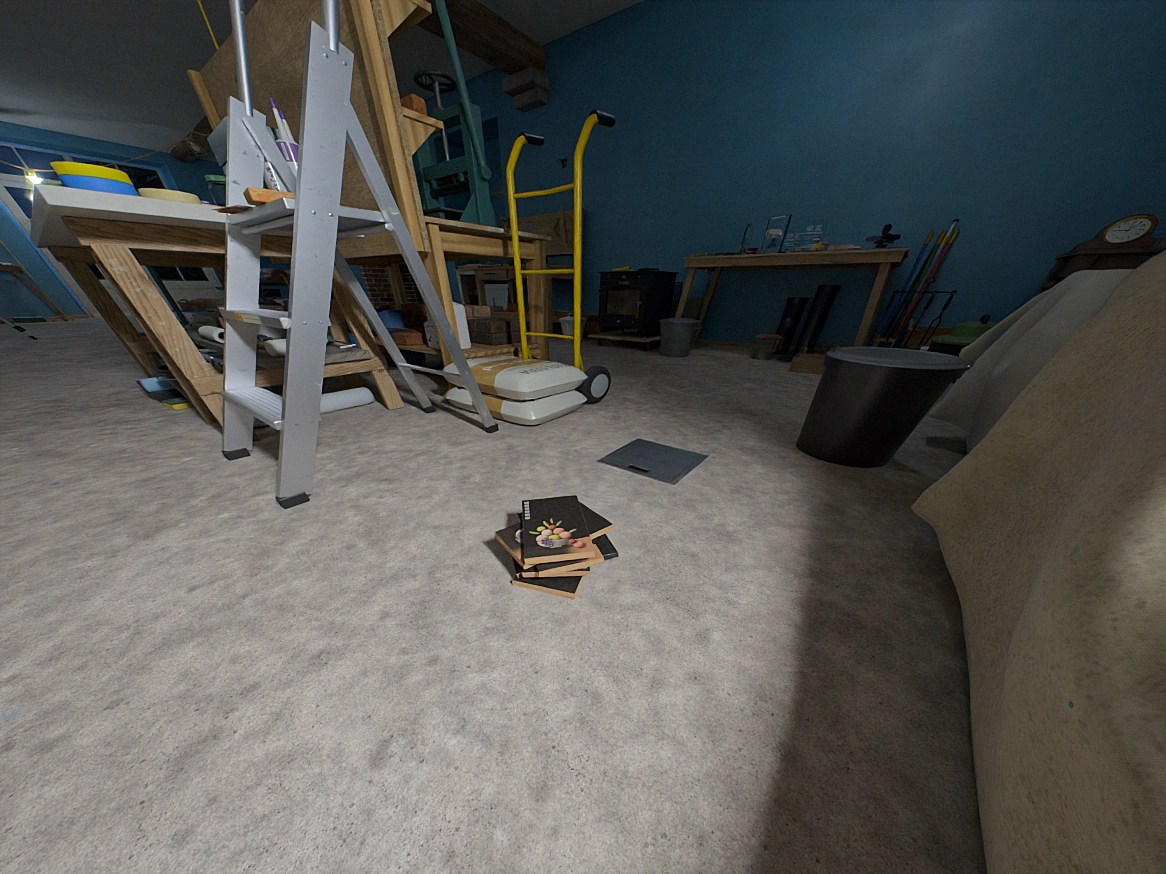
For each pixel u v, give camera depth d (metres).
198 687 0.435
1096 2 1.566
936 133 1.974
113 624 0.515
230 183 0.803
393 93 0.958
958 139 1.942
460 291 4.778
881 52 1.949
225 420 0.960
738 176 2.550
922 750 0.382
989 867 0.269
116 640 0.492
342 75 0.587
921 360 0.832
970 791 0.351
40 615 0.528
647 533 0.719
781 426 1.297
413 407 1.465
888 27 1.898
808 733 0.396
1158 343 0.380
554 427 1.267
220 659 0.468
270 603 0.552
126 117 4.119
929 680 0.451
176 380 1.258
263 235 1.063
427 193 1.466
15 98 3.722
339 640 0.495
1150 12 1.513
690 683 0.445
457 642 0.494
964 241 2.102
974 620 0.452
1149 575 0.227
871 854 0.311
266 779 0.355
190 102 3.769
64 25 2.668
